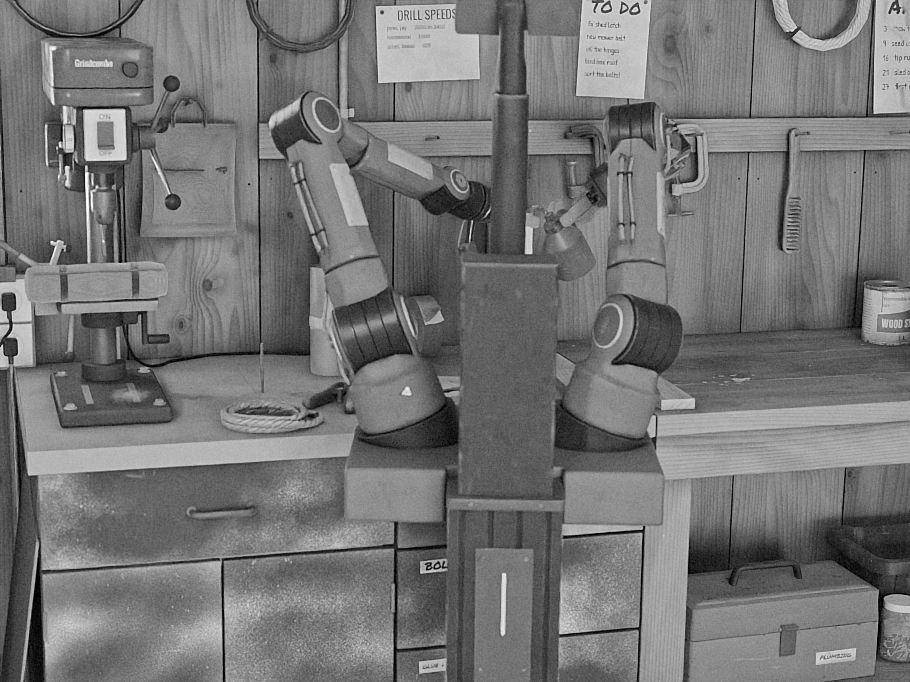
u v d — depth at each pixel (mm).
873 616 3547
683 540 3239
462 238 3626
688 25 3664
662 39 3655
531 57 3587
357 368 2663
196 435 2931
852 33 3660
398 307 2642
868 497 4013
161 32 3377
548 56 3596
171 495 2918
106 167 3012
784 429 3205
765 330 3856
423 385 2656
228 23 3408
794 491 3958
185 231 3413
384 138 3516
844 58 3775
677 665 3289
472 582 2475
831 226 3848
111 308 3008
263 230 3510
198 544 2948
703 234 3769
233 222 3436
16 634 3101
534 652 2495
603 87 3638
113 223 3164
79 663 2934
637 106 2768
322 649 3047
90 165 2994
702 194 3750
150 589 2941
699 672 3448
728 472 3191
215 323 3522
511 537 2460
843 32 3671
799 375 3429
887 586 3699
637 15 3627
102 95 2937
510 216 2533
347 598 3040
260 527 2971
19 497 3469
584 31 3603
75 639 2924
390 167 2832
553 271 2397
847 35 3658
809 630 3506
